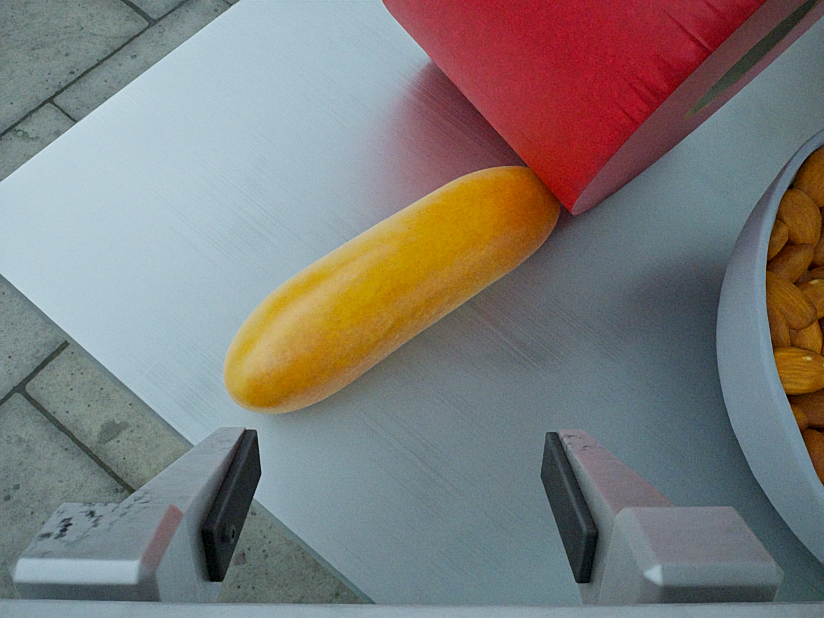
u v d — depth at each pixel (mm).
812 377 152
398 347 184
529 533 187
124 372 183
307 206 211
